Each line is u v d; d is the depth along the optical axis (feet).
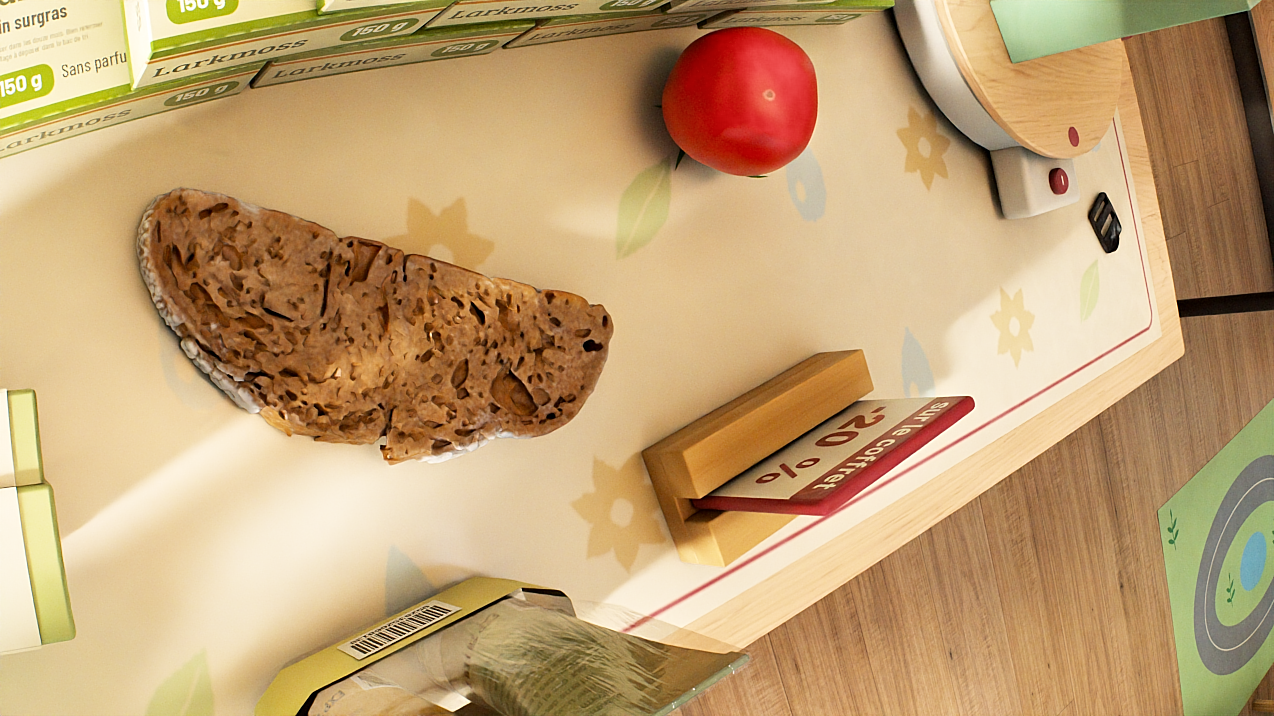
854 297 1.678
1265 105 9.988
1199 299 5.827
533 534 1.221
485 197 1.185
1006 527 6.483
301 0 0.782
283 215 0.947
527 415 1.178
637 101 1.362
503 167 1.204
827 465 1.314
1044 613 6.790
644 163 1.370
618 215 1.336
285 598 0.972
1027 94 1.823
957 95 1.788
